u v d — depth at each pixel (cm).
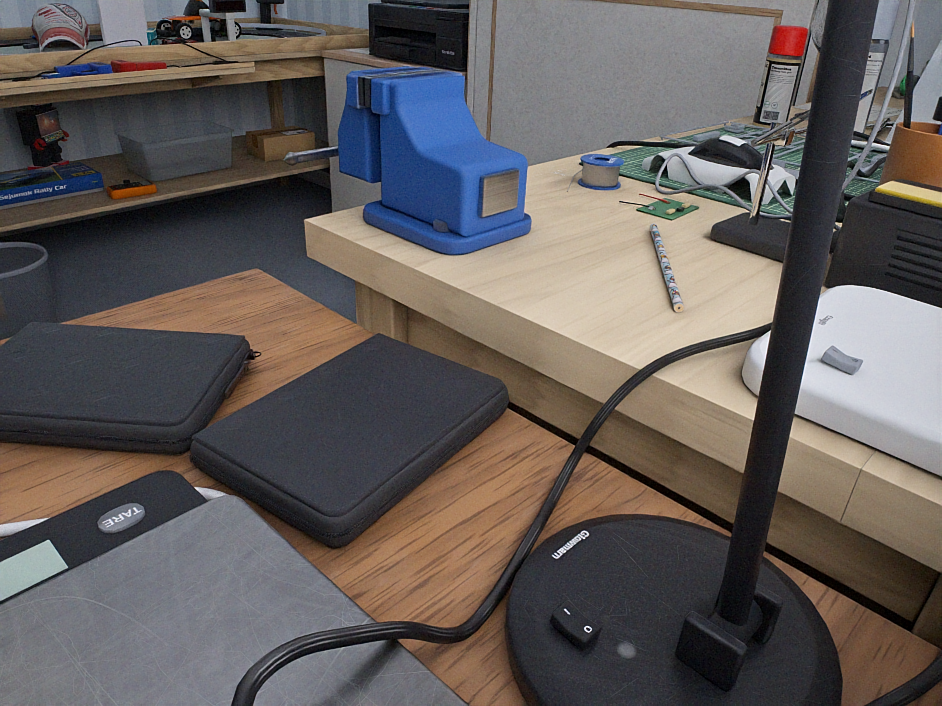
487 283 53.2
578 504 40.9
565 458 44.6
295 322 59.6
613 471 43.7
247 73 241.8
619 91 175.9
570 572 33.4
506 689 30.2
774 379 23.6
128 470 41.9
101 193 240.1
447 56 214.2
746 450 39.3
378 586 34.9
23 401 43.2
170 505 35.0
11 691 24.2
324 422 42.5
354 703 24.5
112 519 33.8
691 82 162.0
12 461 42.1
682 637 28.7
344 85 246.7
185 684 24.8
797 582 36.1
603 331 47.0
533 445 45.7
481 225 58.8
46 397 43.6
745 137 103.6
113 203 231.0
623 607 31.6
